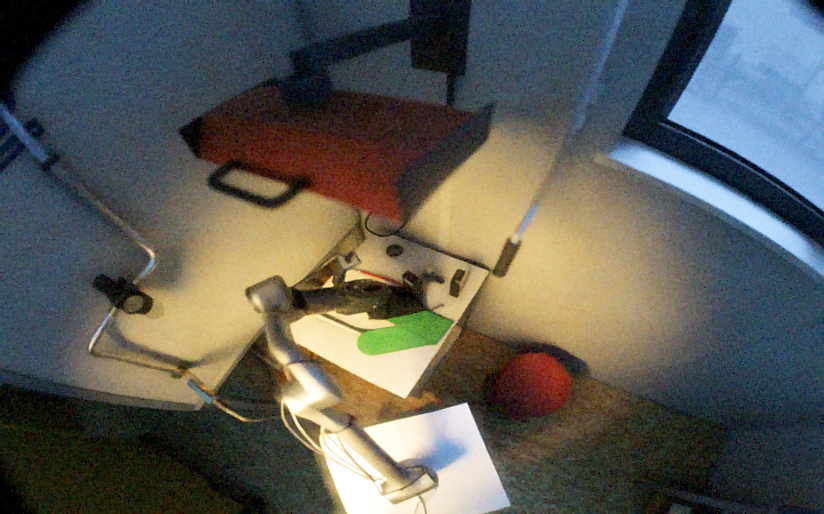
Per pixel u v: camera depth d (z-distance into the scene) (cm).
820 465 56.1
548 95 39.3
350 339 81.5
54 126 15.6
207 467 116.5
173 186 39.1
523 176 58.0
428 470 55.8
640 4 19.6
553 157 35.2
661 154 45.9
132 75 21.1
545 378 113.6
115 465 69.3
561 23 27.1
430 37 36.1
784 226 39.5
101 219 29.5
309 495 116.0
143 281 37.9
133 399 45.3
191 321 56.9
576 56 31.1
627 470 124.2
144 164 32.0
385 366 78.1
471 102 46.6
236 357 77.3
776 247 37.6
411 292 85.2
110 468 64.9
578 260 73.8
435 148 22.9
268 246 70.2
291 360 40.3
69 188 22.3
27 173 15.3
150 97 25.9
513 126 47.9
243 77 37.2
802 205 35.6
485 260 94.6
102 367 36.9
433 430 70.0
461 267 93.9
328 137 24.4
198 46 26.1
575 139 44.7
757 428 108.9
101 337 35.7
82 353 32.2
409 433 69.4
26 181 15.6
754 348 64.5
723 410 112.1
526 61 35.2
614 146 45.5
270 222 66.6
